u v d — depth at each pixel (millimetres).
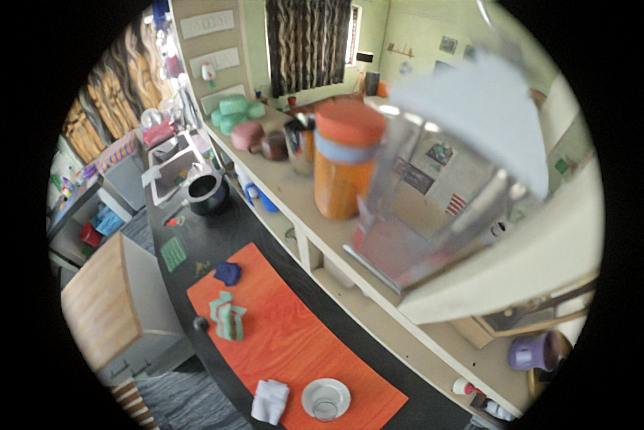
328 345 573
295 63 2582
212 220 850
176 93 1145
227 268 704
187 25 319
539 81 1417
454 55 2501
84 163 1020
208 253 747
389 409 422
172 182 1250
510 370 191
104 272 500
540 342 151
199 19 330
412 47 3037
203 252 748
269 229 805
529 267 82
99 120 968
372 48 3404
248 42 1843
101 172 1056
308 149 388
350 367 526
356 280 360
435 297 192
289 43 2173
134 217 1684
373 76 3696
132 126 1399
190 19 307
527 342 185
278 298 664
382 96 4247
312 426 385
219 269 700
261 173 476
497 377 191
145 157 1201
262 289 680
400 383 483
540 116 132
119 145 1222
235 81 655
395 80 4028
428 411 398
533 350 158
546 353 140
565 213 52
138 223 1693
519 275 91
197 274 685
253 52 2025
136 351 437
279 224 801
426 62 3095
